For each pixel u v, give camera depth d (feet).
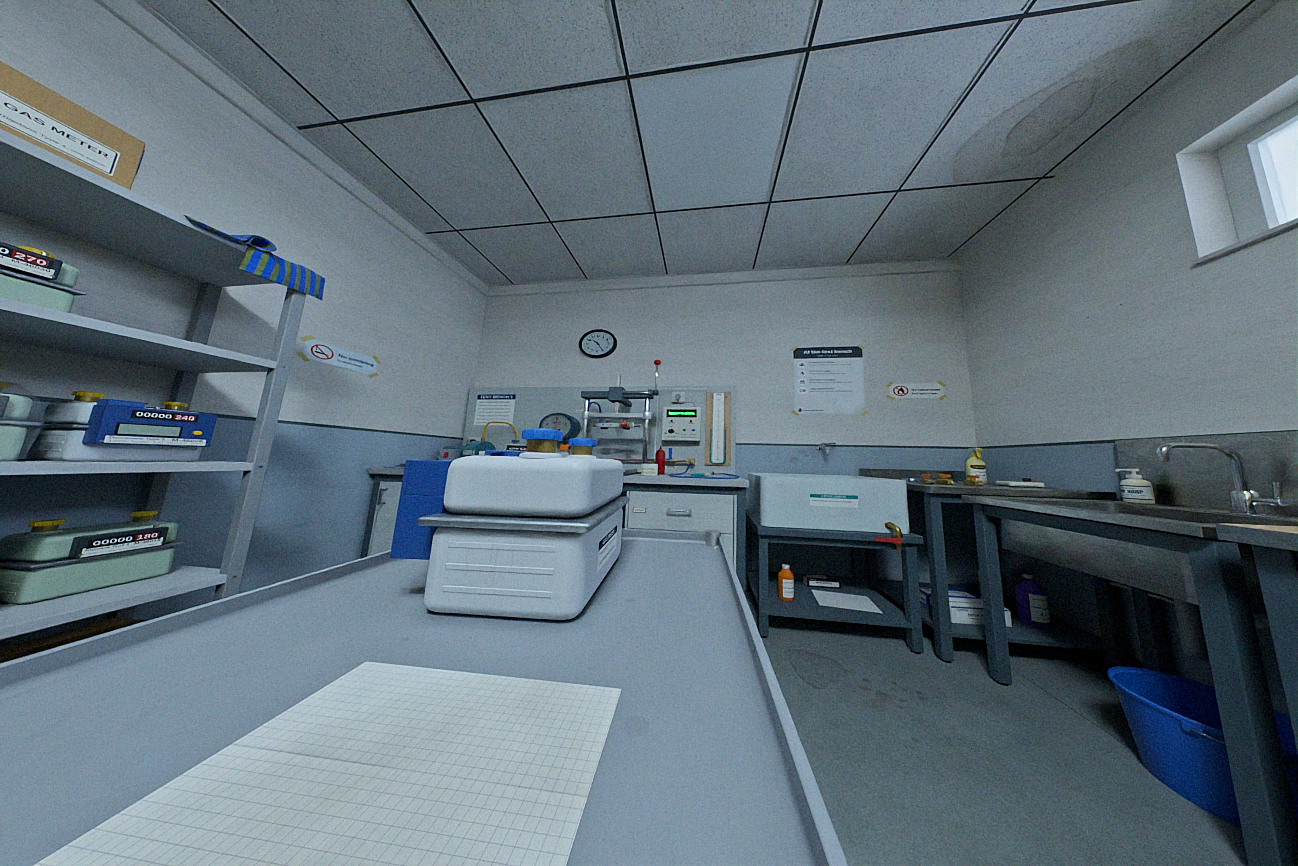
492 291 7.994
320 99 3.874
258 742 0.496
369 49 3.382
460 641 0.780
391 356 5.616
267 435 3.077
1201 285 3.269
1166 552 2.356
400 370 5.788
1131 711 2.615
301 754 0.478
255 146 3.880
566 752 0.492
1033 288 4.958
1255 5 2.901
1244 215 3.227
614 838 0.383
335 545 4.830
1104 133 4.033
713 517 4.410
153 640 0.738
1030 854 1.988
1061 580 4.473
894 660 3.941
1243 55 3.044
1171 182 3.500
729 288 7.102
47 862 0.347
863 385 6.362
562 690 0.623
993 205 5.178
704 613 0.956
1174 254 3.464
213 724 0.527
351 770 0.456
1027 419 5.001
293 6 3.070
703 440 6.453
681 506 4.495
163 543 2.722
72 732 0.505
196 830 0.379
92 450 2.427
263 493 4.026
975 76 3.481
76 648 0.647
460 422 7.237
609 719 0.556
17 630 1.975
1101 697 3.388
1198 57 3.274
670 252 6.551
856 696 3.310
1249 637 1.980
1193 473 3.235
